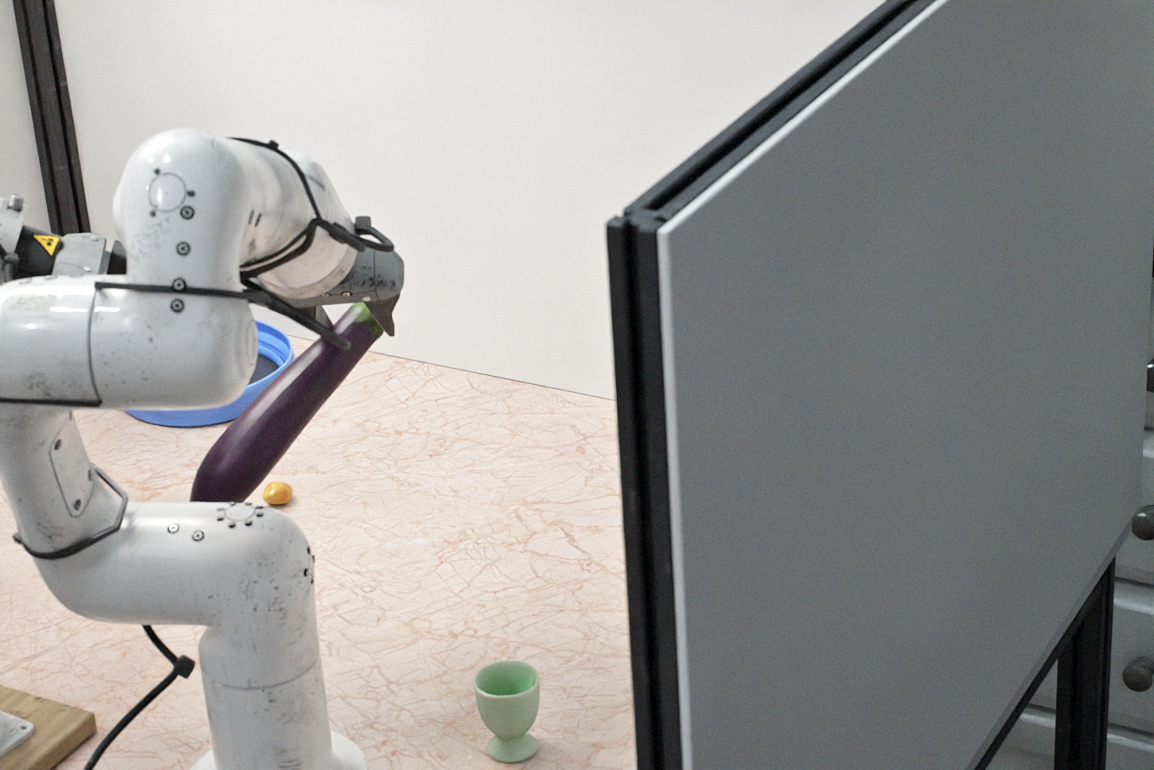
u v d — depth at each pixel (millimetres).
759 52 2116
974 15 1541
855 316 1451
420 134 2331
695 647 1328
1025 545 1841
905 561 1607
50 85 2498
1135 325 2008
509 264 2346
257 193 1484
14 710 1914
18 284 1468
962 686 1764
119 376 1442
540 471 2240
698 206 1235
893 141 1456
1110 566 2139
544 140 2265
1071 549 1956
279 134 2415
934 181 1529
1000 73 1604
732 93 2146
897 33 1445
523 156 2284
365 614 2042
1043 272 1762
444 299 2403
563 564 2094
